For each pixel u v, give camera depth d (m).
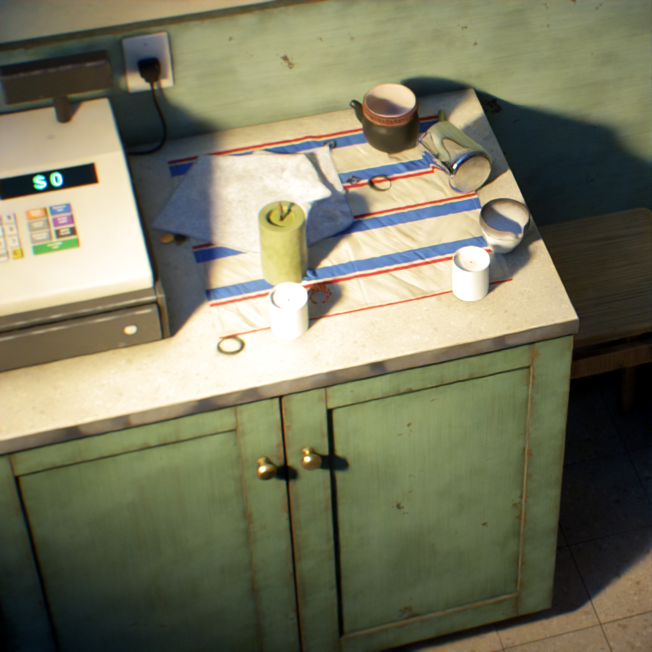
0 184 3.005
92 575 3.234
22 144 3.062
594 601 3.872
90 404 2.960
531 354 3.190
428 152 3.313
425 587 3.578
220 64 3.306
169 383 2.999
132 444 3.025
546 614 3.843
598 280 3.629
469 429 3.289
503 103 3.586
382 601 3.564
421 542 3.474
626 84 3.655
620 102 3.684
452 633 3.799
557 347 3.199
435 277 3.190
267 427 3.102
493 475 3.403
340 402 3.117
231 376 3.016
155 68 3.225
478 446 3.330
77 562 3.197
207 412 3.030
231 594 3.398
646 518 4.024
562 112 3.652
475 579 3.613
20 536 3.092
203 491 3.175
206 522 3.234
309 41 3.334
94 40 3.186
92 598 3.278
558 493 3.492
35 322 2.936
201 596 3.373
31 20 3.119
